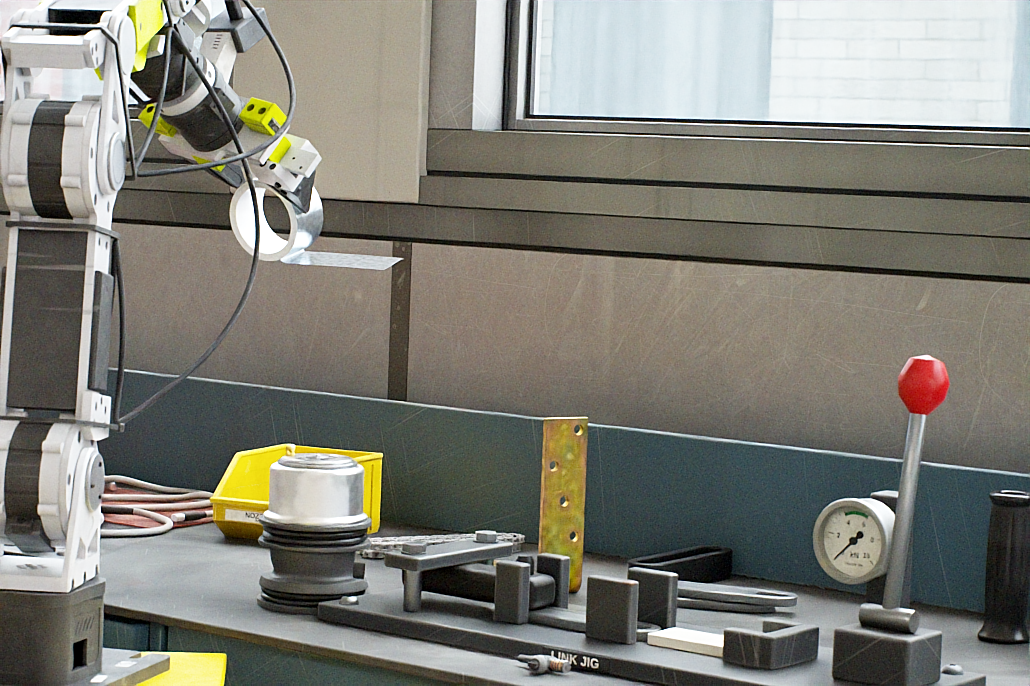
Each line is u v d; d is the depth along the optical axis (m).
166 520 2.430
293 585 2.017
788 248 2.406
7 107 1.802
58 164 1.776
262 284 2.820
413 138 2.669
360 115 2.711
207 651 1.993
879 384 2.355
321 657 1.920
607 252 2.539
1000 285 2.276
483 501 2.449
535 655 1.862
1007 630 1.999
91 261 1.800
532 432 2.410
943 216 2.300
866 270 2.362
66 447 1.764
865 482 2.194
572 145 2.559
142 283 2.934
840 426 2.382
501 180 2.603
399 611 1.965
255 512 2.355
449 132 2.654
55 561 1.815
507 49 2.668
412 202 2.675
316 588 2.015
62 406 1.794
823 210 2.375
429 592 2.054
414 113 2.666
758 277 2.430
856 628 1.767
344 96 2.724
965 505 2.137
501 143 2.614
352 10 2.712
